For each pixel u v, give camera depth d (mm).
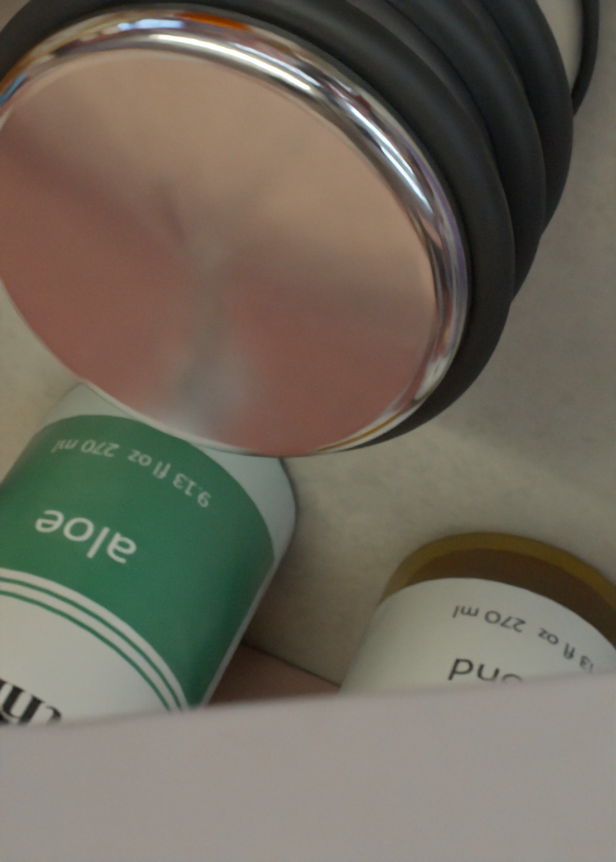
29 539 314
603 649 330
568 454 326
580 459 325
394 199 198
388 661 324
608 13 263
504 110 212
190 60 195
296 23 195
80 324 228
